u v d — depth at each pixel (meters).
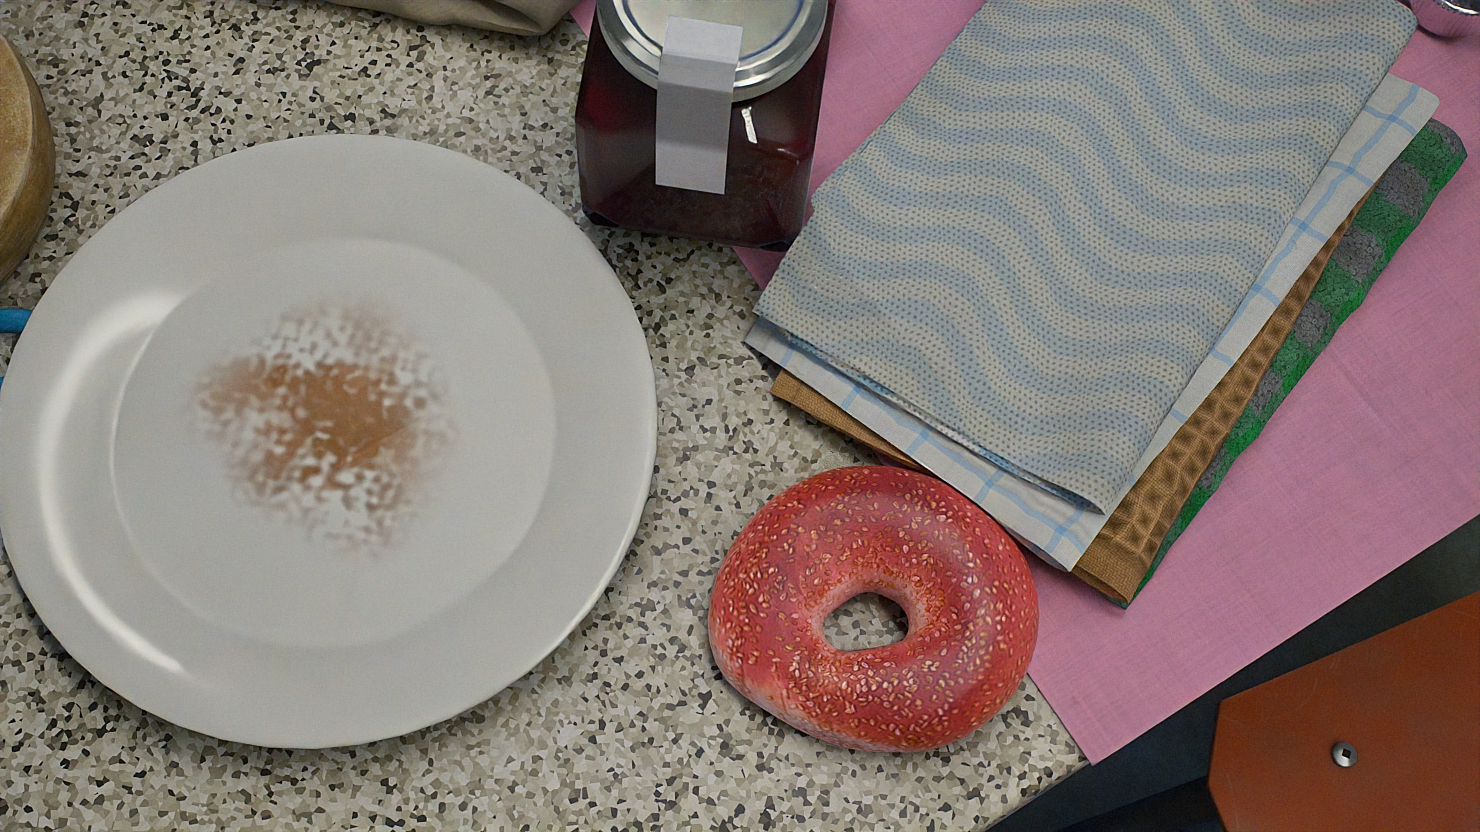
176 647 0.509
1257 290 0.540
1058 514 0.516
